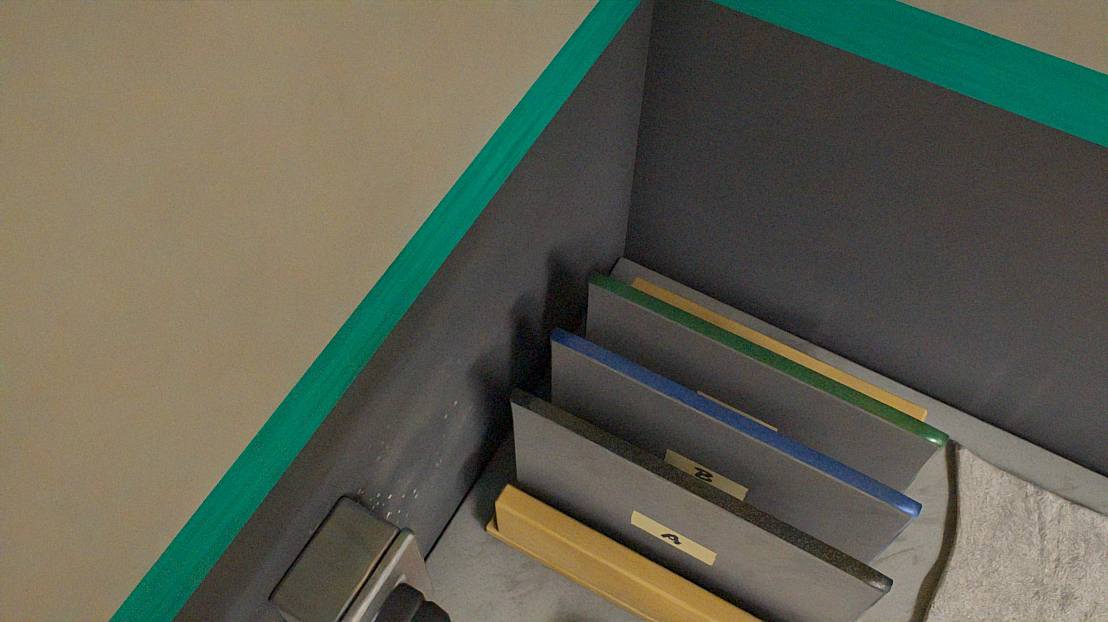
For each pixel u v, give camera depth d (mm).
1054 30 511
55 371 280
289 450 439
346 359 451
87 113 249
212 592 431
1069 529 727
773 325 845
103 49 244
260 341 375
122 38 248
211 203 311
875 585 527
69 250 264
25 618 318
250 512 431
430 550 727
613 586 671
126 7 245
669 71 675
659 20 644
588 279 630
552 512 659
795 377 594
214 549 415
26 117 233
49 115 238
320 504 498
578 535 651
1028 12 510
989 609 696
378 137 388
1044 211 604
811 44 596
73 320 277
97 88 248
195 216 306
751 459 599
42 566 314
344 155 371
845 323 791
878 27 563
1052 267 635
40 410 281
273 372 395
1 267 245
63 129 244
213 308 337
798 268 768
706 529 589
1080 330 666
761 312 839
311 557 499
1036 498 737
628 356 684
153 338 314
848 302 769
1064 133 555
